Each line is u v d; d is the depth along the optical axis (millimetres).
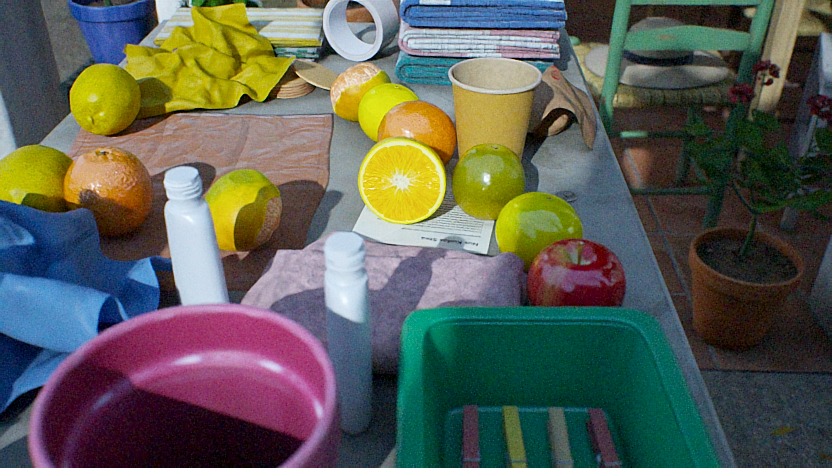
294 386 427
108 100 856
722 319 1761
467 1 966
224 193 669
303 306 586
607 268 574
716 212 2111
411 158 710
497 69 807
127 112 876
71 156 858
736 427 1615
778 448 1571
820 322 1909
